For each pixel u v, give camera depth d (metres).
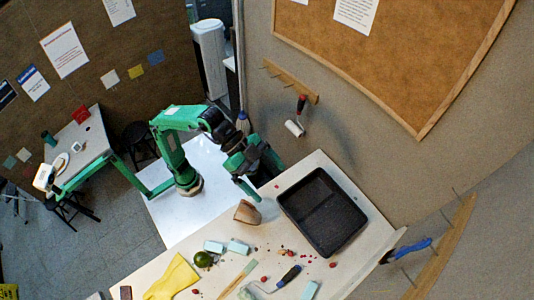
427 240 0.387
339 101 0.838
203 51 1.909
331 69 0.739
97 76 1.417
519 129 0.272
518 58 0.191
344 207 0.944
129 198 1.961
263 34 0.942
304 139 1.234
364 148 0.870
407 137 0.647
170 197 1.201
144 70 1.713
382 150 0.786
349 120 0.854
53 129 1.405
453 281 0.272
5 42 0.562
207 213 1.163
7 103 0.870
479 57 0.278
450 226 0.424
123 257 1.699
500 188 0.312
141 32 1.394
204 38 1.787
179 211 1.165
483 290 0.182
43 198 1.744
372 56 0.566
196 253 0.826
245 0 0.855
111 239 1.766
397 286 0.464
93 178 2.060
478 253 0.257
